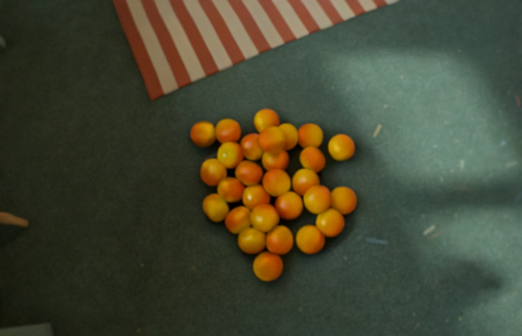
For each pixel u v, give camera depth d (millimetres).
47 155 1092
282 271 973
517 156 1071
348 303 942
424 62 1186
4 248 996
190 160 1079
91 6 1292
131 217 1025
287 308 941
